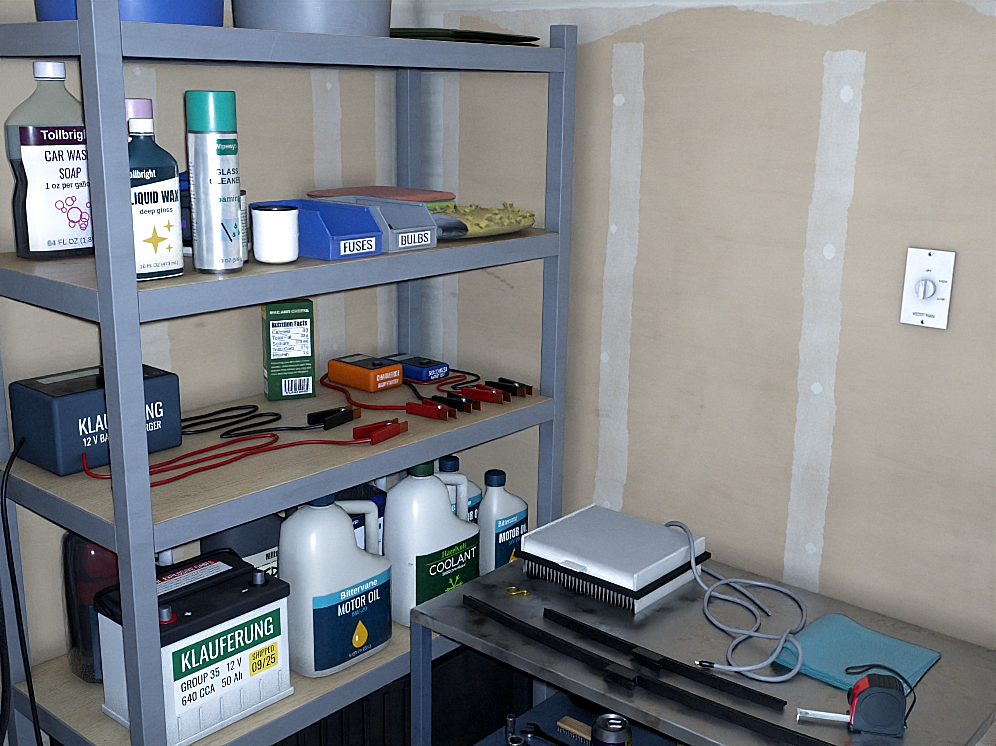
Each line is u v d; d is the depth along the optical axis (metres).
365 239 1.679
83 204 1.617
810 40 1.703
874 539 1.781
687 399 1.965
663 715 1.481
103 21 1.280
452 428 1.887
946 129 1.596
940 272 1.632
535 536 1.903
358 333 2.251
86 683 1.771
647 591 1.762
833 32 1.678
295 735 1.867
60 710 1.694
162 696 1.513
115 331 1.362
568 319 2.108
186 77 1.852
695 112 1.854
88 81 1.300
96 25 1.275
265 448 1.748
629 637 1.691
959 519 1.685
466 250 1.822
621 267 2.007
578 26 1.975
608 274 2.029
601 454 2.114
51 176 1.577
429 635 1.782
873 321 1.718
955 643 1.691
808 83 1.718
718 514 1.966
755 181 1.805
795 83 1.731
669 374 1.981
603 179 1.999
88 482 1.602
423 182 2.292
